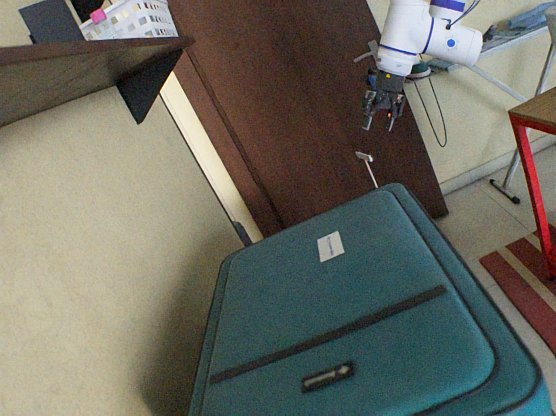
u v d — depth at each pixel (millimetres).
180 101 2398
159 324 817
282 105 2246
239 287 655
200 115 2313
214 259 1253
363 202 718
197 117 2436
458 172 2597
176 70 2216
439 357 366
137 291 794
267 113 2271
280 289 597
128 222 871
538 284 1618
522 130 1356
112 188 863
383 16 2242
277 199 2479
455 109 2446
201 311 1022
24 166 616
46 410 465
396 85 1096
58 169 703
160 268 921
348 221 684
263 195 2511
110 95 1022
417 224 599
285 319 529
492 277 1808
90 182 790
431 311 423
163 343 800
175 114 2426
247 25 2081
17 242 542
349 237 638
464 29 1009
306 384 409
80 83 669
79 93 791
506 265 1813
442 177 2607
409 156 2302
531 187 1438
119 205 863
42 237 598
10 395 425
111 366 625
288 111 2257
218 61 2171
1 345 445
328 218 726
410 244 544
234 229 1568
